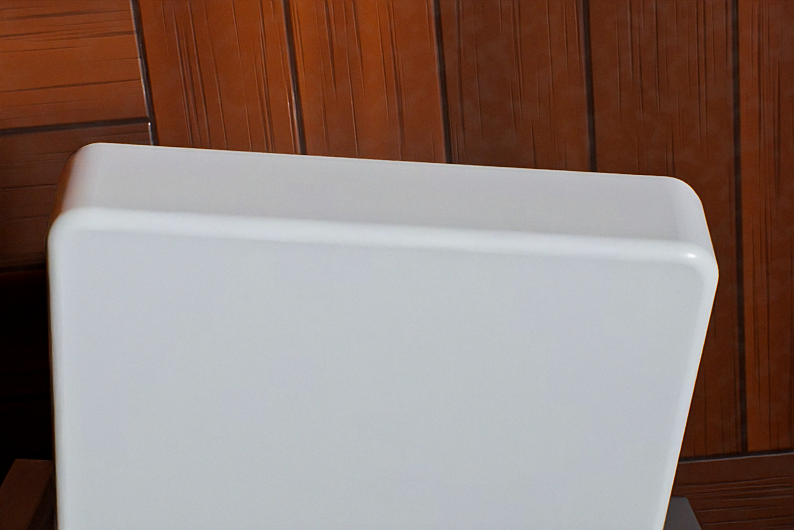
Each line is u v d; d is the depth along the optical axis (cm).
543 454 17.6
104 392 17.1
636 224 16.5
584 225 16.4
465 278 16.4
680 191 17.0
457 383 17.1
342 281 16.4
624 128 31.2
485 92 30.9
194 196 16.3
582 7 30.4
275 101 30.8
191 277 16.3
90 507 17.9
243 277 16.3
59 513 18.0
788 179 31.6
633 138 31.3
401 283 16.4
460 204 16.5
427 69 30.7
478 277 16.4
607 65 30.8
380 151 31.2
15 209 31.4
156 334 16.7
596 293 16.5
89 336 16.7
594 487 17.8
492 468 17.7
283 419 17.3
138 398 17.1
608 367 17.0
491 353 16.9
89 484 17.7
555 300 16.5
